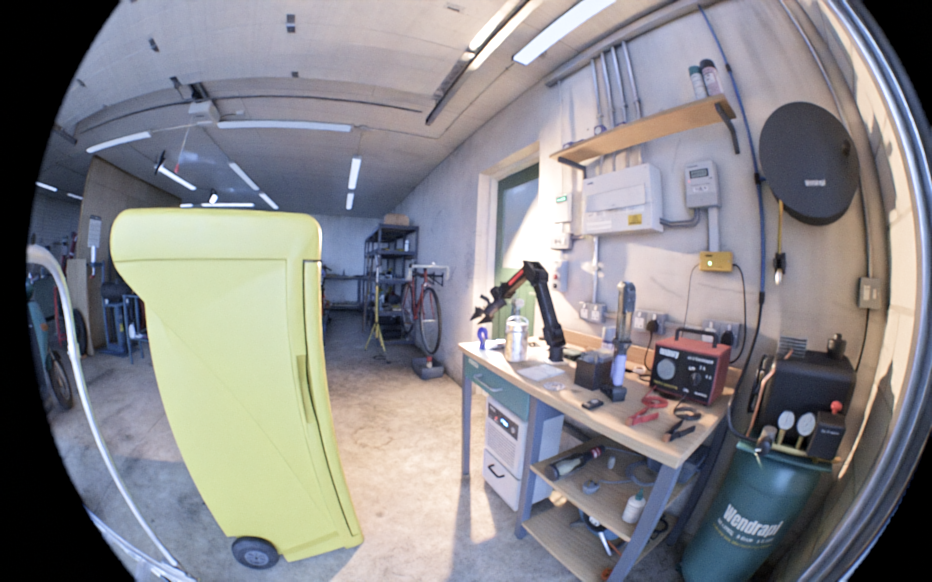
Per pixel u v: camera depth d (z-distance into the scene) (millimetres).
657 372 770
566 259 1546
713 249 817
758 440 406
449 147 3021
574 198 1488
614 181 1134
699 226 888
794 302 559
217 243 510
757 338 674
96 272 1052
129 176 1574
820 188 367
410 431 1839
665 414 628
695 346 712
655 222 997
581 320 1437
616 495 681
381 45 1137
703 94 669
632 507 552
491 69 1622
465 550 844
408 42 1143
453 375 2918
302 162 3123
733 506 394
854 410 275
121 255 274
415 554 787
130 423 631
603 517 592
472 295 2561
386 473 1329
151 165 1748
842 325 385
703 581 331
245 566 391
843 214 352
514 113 2004
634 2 835
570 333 1458
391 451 1558
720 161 779
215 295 521
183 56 558
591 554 684
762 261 654
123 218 268
